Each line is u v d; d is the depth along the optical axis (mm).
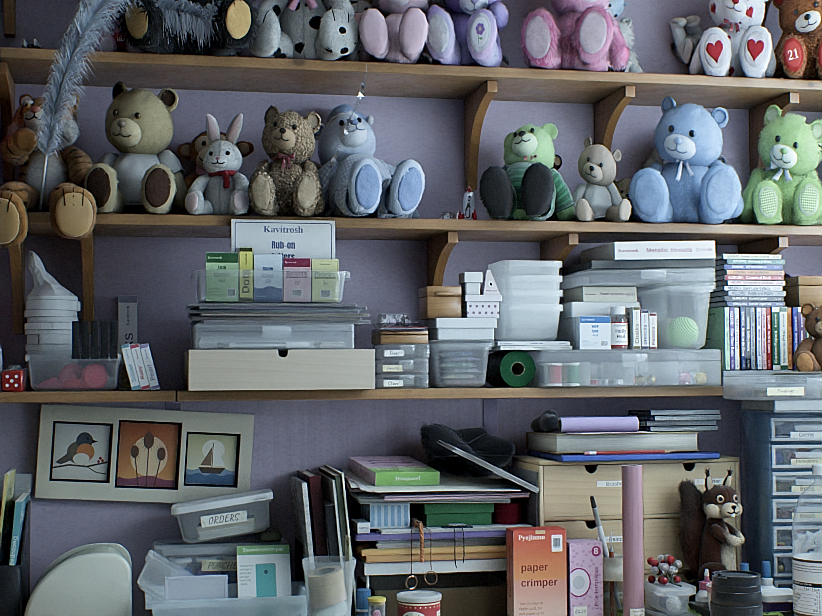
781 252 2953
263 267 2476
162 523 2664
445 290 2583
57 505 2626
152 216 2471
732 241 2846
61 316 2525
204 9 2500
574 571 2492
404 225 2563
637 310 2623
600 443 2576
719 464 2627
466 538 2535
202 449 2672
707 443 2898
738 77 2713
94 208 2392
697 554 2535
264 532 2580
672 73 2921
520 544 2481
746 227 2702
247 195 2484
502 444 2679
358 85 2679
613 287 2676
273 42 2499
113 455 2627
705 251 2650
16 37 2651
